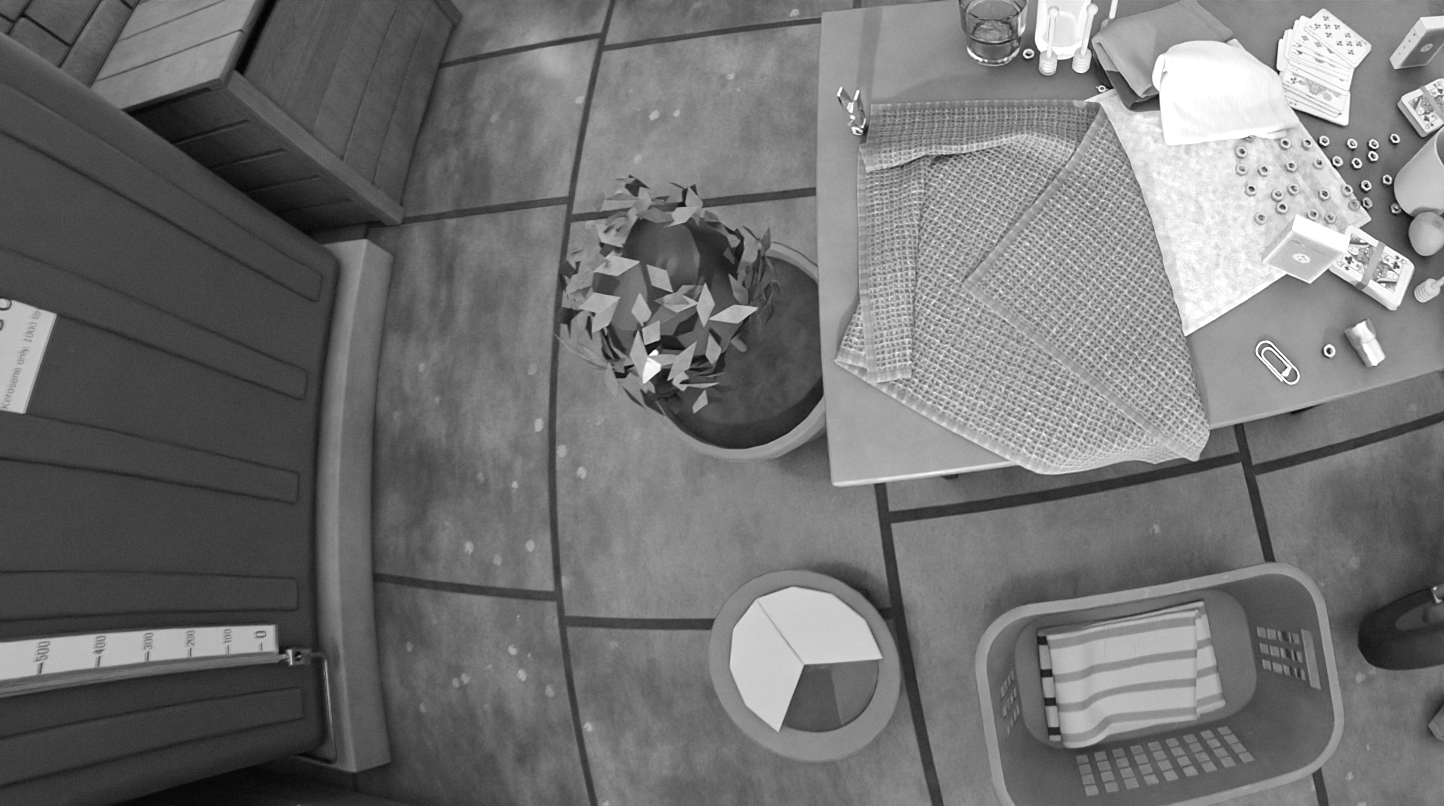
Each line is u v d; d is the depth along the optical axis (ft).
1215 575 3.346
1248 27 2.946
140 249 1.452
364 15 3.541
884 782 3.166
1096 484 4.299
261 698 1.458
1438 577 4.290
